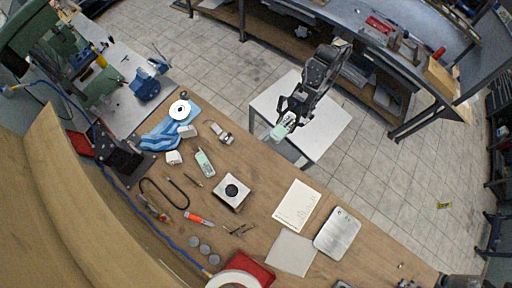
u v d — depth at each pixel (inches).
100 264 11.39
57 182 13.68
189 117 38.38
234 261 29.27
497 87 81.42
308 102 22.98
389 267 27.89
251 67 88.34
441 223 60.76
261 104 39.77
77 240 11.90
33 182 13.17
